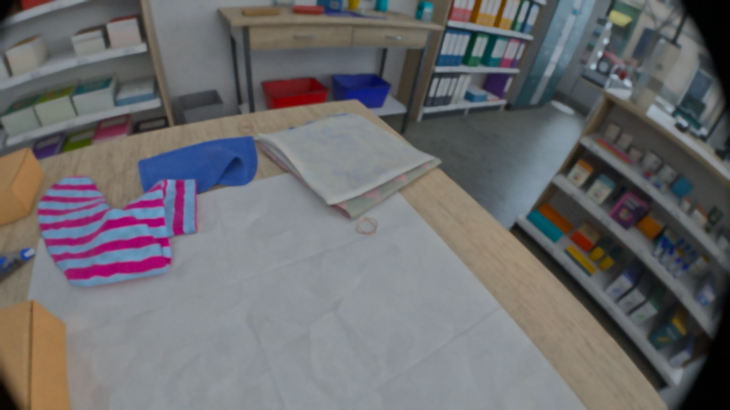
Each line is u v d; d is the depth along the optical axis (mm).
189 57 1627
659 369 903
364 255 240
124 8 1212
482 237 272
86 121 1233
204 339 172
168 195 252
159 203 224
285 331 184
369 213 278
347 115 413
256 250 230
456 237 268
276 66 1965
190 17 1470
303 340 181
